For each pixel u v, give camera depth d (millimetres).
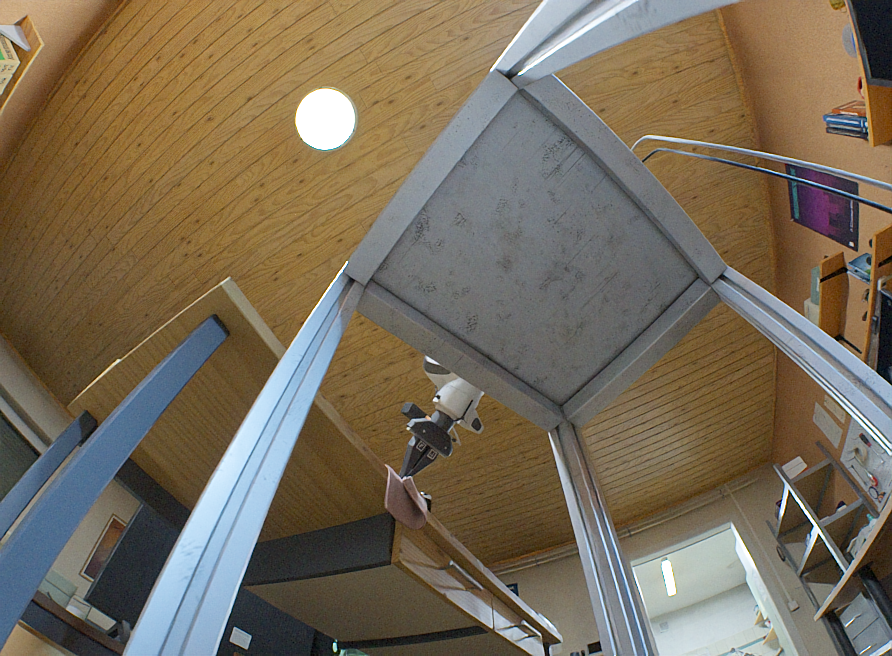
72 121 1639
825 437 2026
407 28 1554
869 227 1177
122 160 1794
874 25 533
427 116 1767
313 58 1611
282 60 1606
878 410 236
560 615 2977
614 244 516
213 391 602
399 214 462
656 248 517
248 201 1960
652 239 510
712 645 4134
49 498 227
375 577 717
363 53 1609
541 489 3107
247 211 1993
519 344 596
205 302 519
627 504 3263
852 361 278
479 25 1547
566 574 3286
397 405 2646
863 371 264
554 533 3463
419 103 1735
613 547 431
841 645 1086
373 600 780
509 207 494
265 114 1736
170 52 1528
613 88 1671
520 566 3585
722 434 2847
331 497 731
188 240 2058
